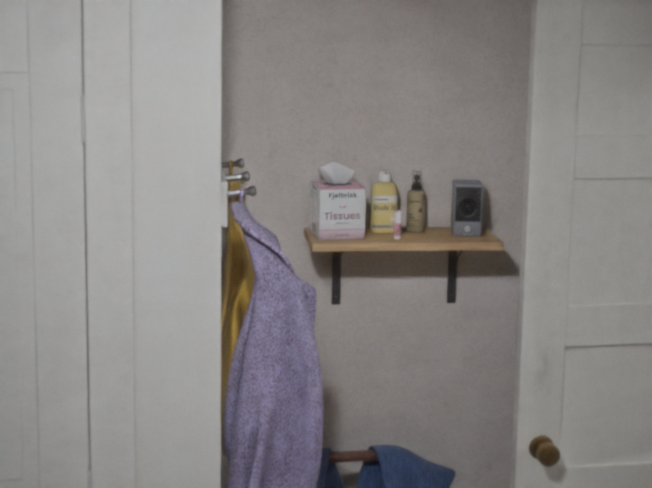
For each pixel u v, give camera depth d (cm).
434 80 356.1
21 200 279.9
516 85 358.9
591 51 334.2
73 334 285.9
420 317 368.1
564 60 332.4
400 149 358.6
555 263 342.1
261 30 348.5
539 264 341.4
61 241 281.8
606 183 341.5
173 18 275.5
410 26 352.7
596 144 338.0
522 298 343.0
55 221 280.9
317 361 299.6
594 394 352.0
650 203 344.7
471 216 351.2
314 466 301.3
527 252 340.2
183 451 293.3
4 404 287.2
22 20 272.4
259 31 348.5
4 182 278.4
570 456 354.2
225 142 353.0
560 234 340.8
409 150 358.9
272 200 357.3
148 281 285.3
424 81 355.9
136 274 284.7
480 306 369.4
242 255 331.8
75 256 282.7
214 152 281.7
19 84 275.3
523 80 358.8
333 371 368.2
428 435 374.9
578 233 342.7
